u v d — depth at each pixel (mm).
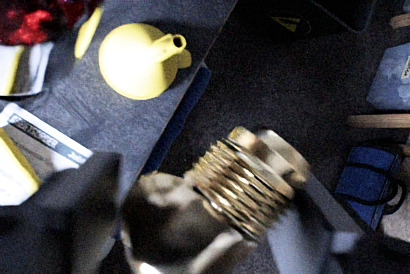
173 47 307
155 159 511
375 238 58
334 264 60
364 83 1819
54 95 363
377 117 1623
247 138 74
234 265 77
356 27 1297
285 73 1586
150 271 71
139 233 79
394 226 1651
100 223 79
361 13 1304
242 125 1493
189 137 1384
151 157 513
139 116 404
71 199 62
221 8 447
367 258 52
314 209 69
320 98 1686
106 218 85
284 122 1594
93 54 379
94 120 382
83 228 66
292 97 1609
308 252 69
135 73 365
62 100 367
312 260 66
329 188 1733
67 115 369
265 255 1572
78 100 374
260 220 70
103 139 387
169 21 416
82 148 377
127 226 87
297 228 77
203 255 70
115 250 1268
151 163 510
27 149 353
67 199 62
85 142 378
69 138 371
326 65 1695
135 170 404
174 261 71
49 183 78
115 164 88
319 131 1691
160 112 415
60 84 365
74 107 372
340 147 1757
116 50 365
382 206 1629
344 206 83
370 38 1829
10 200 347
